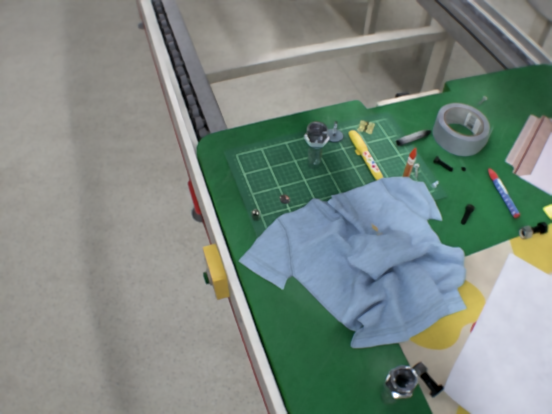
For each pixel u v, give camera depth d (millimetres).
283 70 2347
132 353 1502
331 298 747
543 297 746
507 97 1053
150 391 1429
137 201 1863
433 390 642
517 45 1248
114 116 2150
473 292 756
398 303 739
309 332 720
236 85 2275
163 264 1700
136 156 2003
